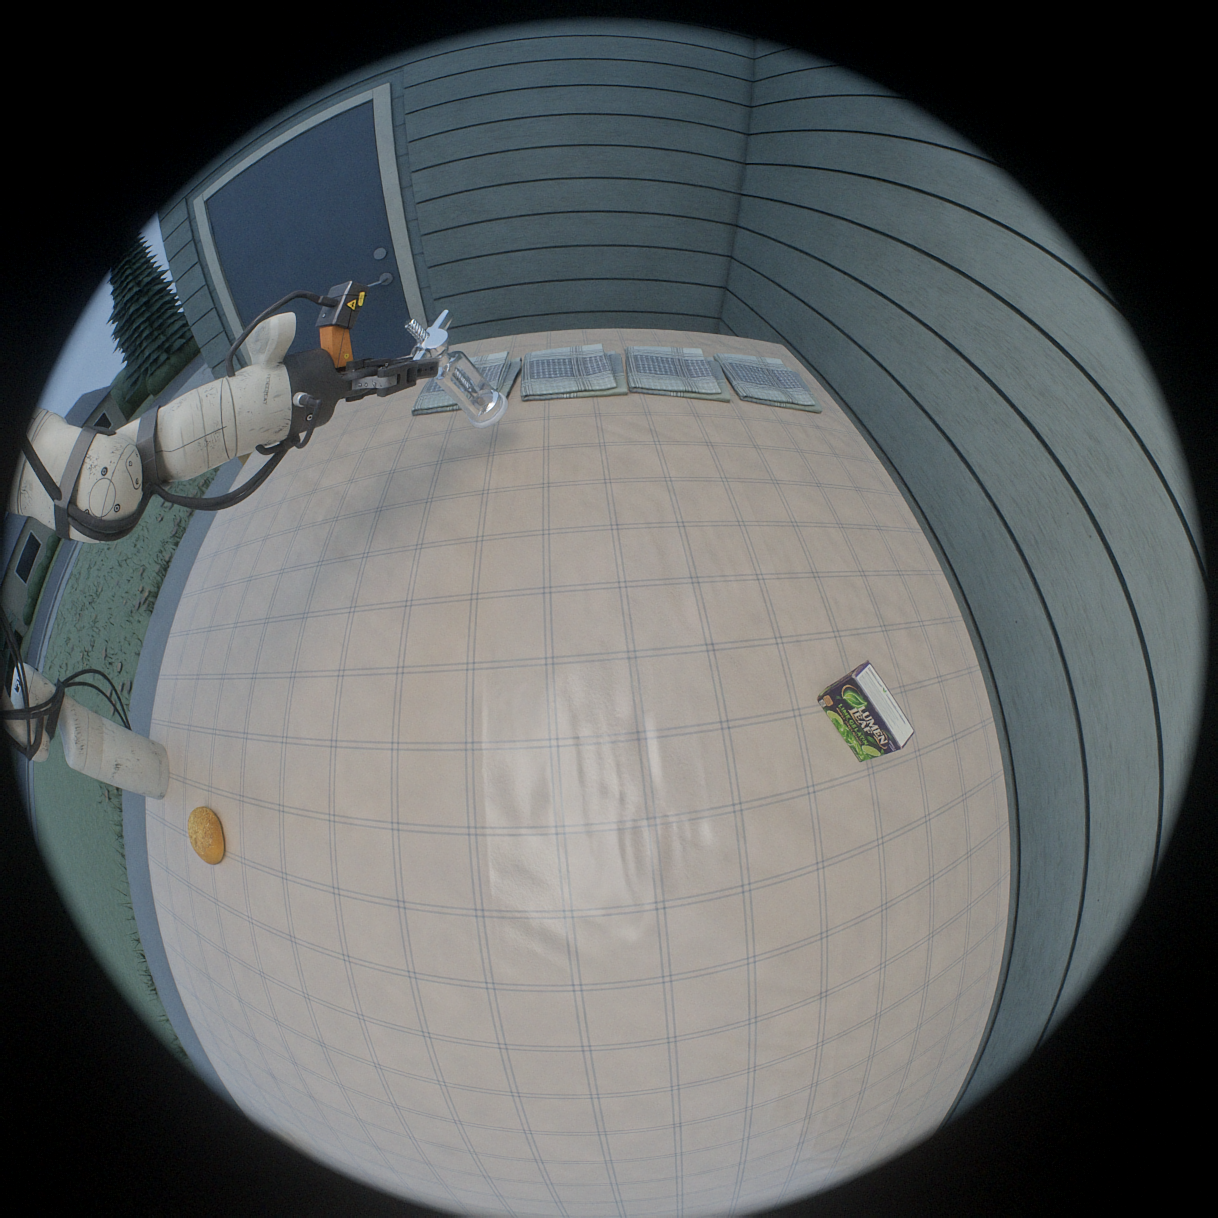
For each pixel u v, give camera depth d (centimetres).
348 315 20.0
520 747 34.2
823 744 34.1
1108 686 17.8
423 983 23.0
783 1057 18.2
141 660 125.5
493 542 44.3
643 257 112.0
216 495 188.3
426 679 36.9
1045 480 27.9
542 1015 22.4
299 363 18.9
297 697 35.2
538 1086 17.6
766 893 27.9
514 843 30.3
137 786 20.9
